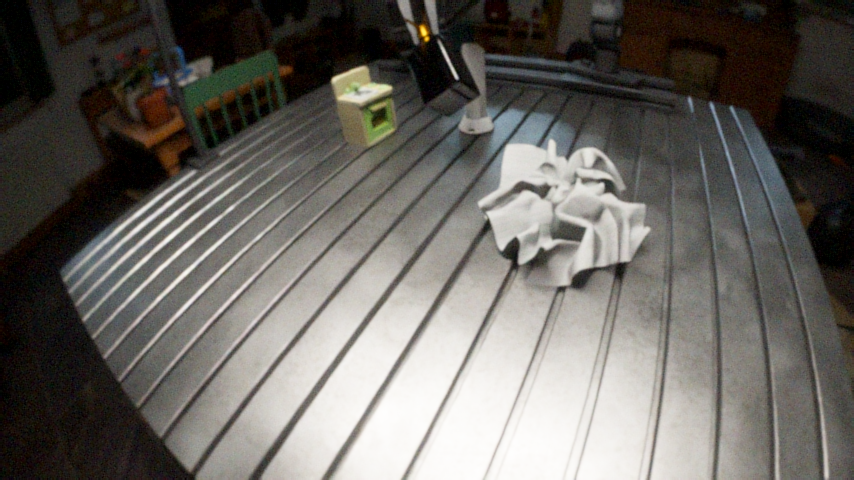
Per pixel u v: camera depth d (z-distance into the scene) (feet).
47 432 2.075
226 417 0.854
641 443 0.855
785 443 0.784
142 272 1.288
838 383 0.895
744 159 2.070
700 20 8.053
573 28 11.049
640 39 9.057
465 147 2.143
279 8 10.683
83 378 2.877
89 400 2.680
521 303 1.251
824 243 4.441
